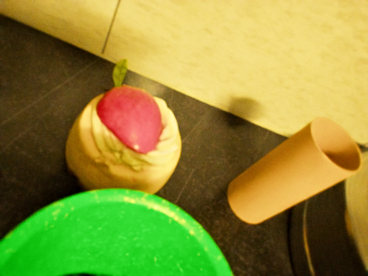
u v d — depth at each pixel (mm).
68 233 112
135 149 180
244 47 268
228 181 274
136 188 200
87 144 191
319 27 247
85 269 149
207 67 288
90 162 193
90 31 271
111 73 281
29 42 259
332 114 320
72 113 240
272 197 227
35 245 99
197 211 243
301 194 215
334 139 221
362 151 362
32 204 193
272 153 227
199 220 240
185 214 115
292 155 205
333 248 225
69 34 276
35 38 264
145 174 196
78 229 113
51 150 217
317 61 272
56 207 97
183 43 270
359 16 238
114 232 125
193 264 119
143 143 182
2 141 206
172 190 243
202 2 240
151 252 130
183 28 259
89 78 267
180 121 288
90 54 282
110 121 181
